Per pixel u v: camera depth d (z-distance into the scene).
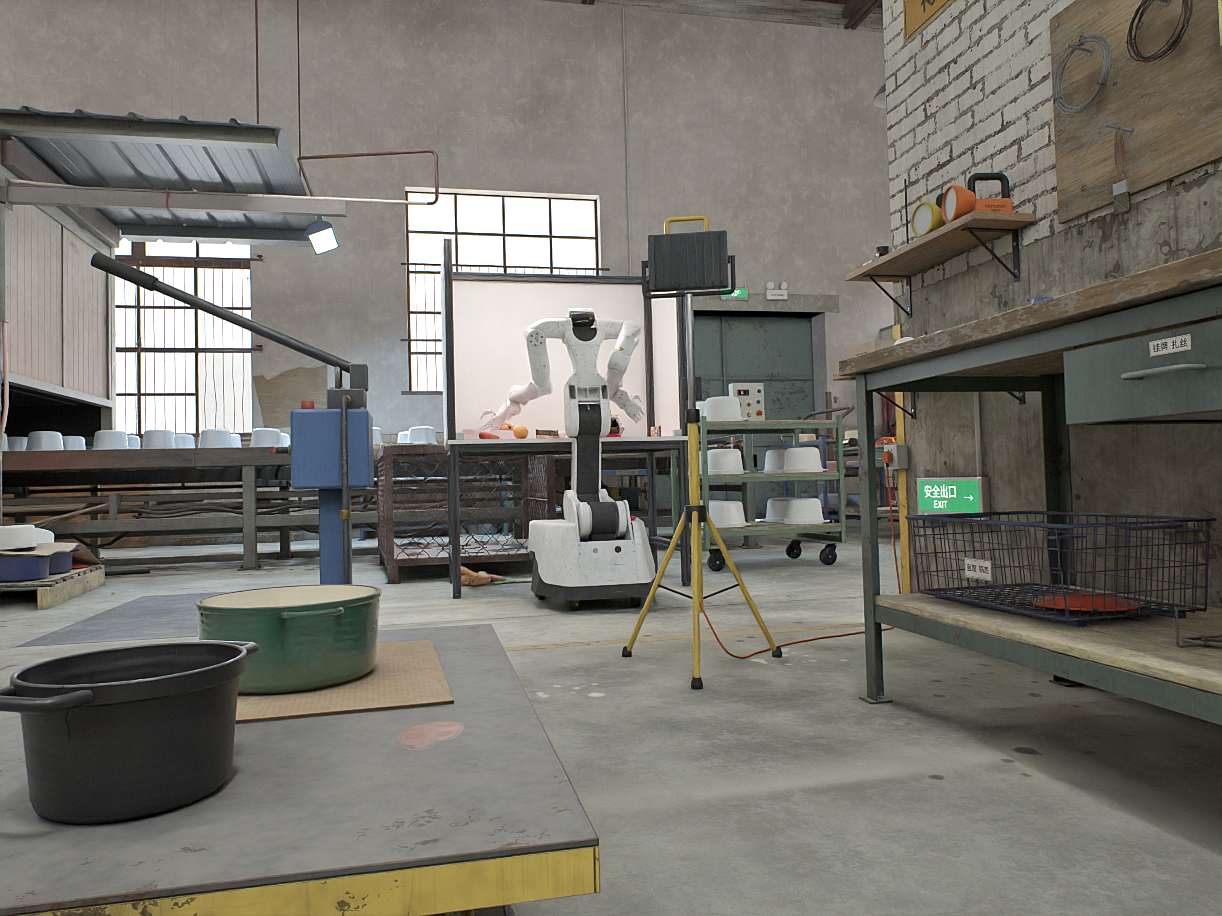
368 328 9.533
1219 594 1.873
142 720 0.676
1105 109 2.134
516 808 0.688
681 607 3.731
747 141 10.587
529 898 0.615
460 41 9.875
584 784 1.585
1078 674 1.443
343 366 1.785
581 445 4.056
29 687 0.665
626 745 1.811
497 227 10.062
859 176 10.896
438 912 0.601
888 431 10.687
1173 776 1.546
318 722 0.956
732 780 1.585
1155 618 1.705
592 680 2.409
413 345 9.804
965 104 2.710
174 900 0.565
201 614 1.091
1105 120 2.135
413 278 9.833
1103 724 1.870
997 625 1.674
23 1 8.917
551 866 0.619
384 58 9.684
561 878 0.620
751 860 1.252
